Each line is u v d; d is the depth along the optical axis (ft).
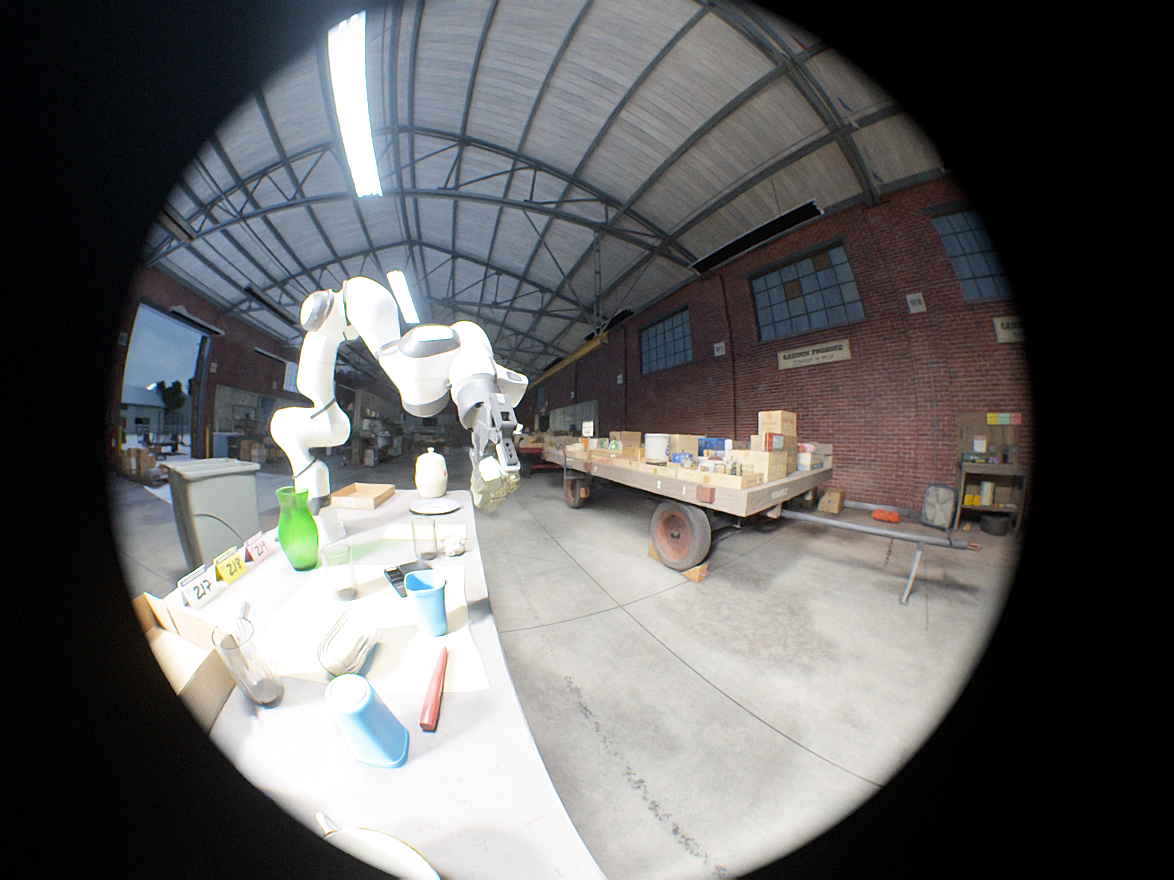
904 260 4.186
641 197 13.242
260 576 0.898
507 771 0.398
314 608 0.911
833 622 2.691
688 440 10.049
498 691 0.771
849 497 8.955
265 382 22.272
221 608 0.429
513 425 1.065
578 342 39.702
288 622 0.700
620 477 7.510
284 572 1.084
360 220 14.544
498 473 1.011
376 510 2.955
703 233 14.388
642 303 25.656
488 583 5.515
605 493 16.223
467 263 25.261
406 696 0.623
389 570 1.554
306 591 1.018
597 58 4.176
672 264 18.748
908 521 5.104
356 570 1.476
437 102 6.632
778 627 3.204
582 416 40.064
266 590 0.817
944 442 3.848
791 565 5.312
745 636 3.258
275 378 24.442
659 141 8.647
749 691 2.073
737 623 3.672
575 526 10.018
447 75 4.779
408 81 4.312
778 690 1.881
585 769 1.383
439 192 9.579
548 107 7.643
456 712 0.617
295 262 14.028
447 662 0.886
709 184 10.335
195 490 1.191
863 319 7.630
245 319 15.162
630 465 7.221
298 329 24.895
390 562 1.736
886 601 2.340
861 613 2.492
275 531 1.574
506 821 0.205
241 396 17.076
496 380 1.351
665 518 6.741
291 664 0.476
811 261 10.072
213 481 1.562
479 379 1.312
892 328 6.150
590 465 9.167
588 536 8.958
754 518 8.574
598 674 2.950
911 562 2.894
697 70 3.540
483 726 0.578
